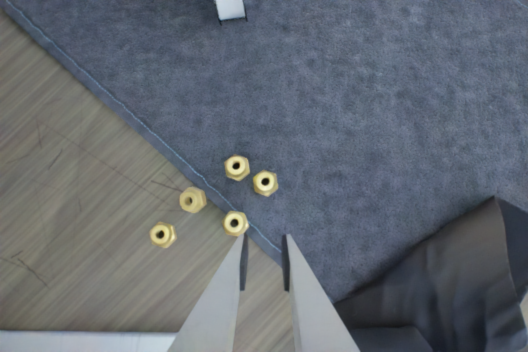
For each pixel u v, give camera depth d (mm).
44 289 317
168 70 340
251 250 316
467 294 299
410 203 314
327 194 318
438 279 300
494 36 335
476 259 299
